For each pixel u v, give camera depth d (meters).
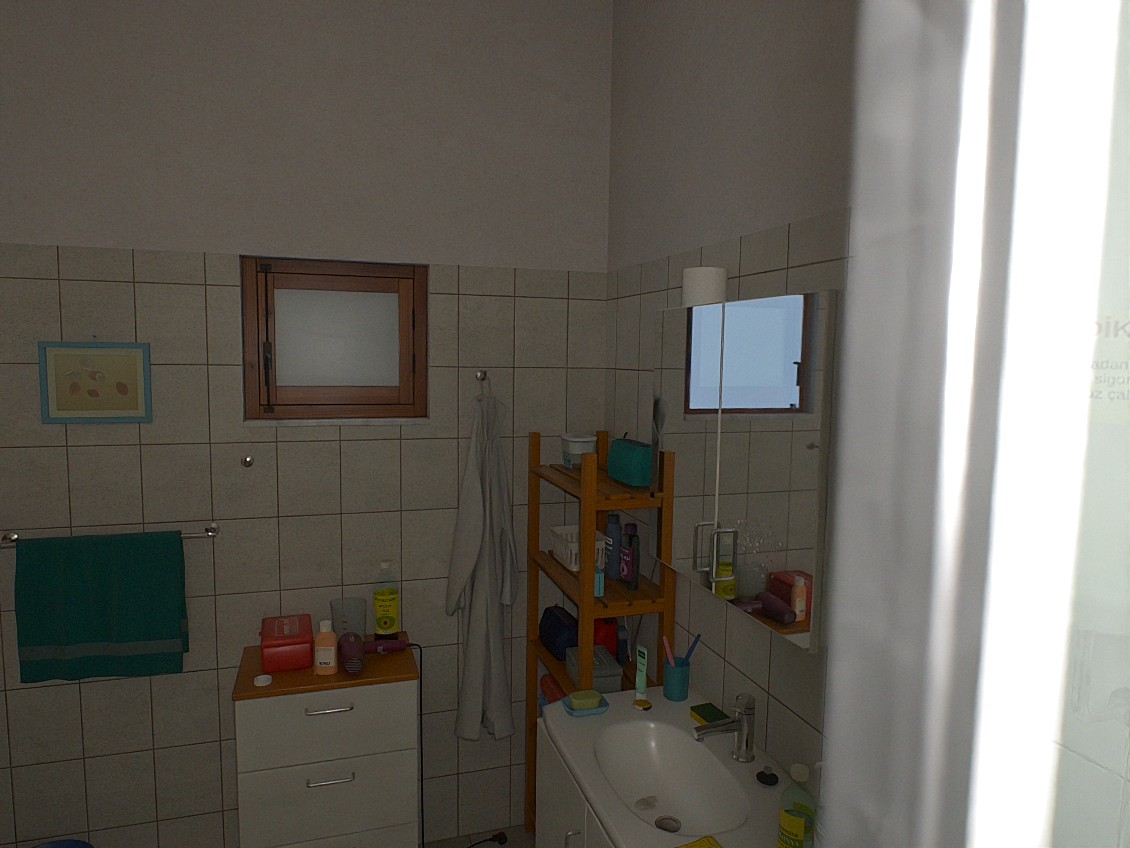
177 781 2.381
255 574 2.395
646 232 2.344
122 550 2.181
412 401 2.556
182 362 2.269
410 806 2.259
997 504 0.126
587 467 2.052
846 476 0.148
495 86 2.483
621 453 2.277
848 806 0.148
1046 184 0.111
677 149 2.131
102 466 2.228
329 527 2.454
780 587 1.412
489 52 2.466
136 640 2.216
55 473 2.191
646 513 2.377
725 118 1.876
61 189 2.126
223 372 2.308
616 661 2.274
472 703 2.506
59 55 2.092
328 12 2.301
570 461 2.478
